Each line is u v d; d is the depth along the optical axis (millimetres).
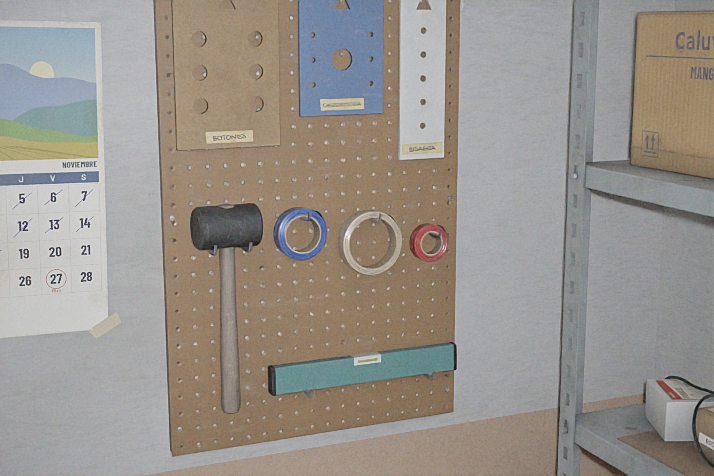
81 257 1492
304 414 1651
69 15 1432
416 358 1688
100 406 1543
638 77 1418
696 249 1809
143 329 1548
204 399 1582
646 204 1862
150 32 1477
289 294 1605
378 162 1624
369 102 1592
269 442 1659
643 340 1913
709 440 1390
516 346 1808
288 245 1560
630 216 1853
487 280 1762
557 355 1845
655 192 1316
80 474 1549
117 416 1556
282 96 1546
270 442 1660
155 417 1579
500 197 1744
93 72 1454
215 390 1586
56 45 1429
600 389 1894
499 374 1804
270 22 1512
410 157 1635
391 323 1682
